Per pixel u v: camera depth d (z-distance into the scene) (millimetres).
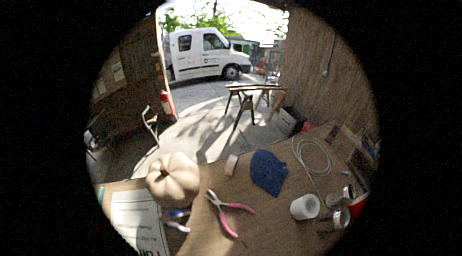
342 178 224
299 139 363
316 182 233
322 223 124
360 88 506
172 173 155
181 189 142
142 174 1045
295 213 166
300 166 277
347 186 134
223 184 243
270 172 254
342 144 347
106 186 160
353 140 349
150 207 170
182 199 138
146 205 170
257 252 125
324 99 1094
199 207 197
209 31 2252
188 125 1804
